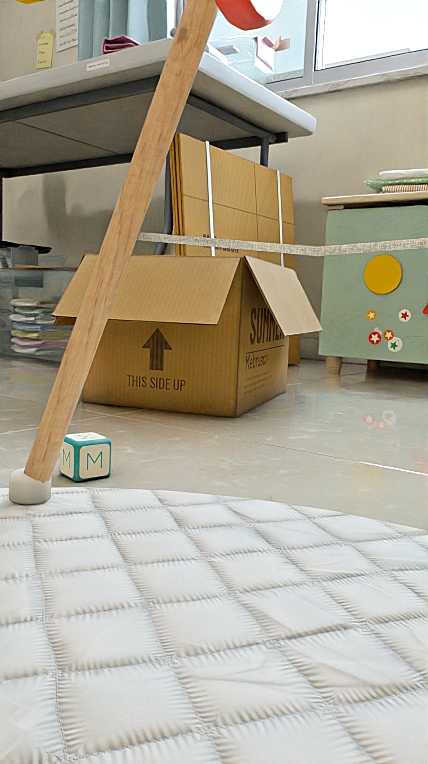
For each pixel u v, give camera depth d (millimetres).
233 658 277
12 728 226
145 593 335
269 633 299
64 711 237
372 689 259
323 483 639
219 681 260
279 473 671
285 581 357
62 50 2779
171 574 360
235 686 257
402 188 1635
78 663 268
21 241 3038
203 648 284
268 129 1878
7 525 425
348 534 436
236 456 738
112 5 2337
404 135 1946
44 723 230
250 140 1963
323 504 571
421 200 1544
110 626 300
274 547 406
